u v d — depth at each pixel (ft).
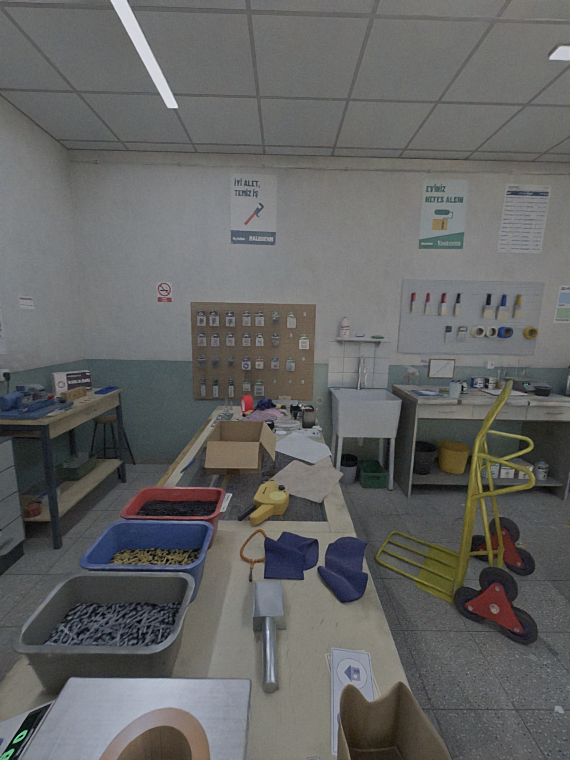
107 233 9.836
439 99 7.025
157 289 10.138
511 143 8.658
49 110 7.684
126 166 9.512
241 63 6.167
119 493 9.259
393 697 1.055
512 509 8.857
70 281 9.662
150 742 1.117
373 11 5.082
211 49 5.863
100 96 7.163
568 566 6.777
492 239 9.962
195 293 10.174
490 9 5.018
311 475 3.976
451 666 4.737
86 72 6.473
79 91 7.005
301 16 5.196
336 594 2.245
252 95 7.031
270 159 9.512
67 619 1.828
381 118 7.723
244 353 10.444
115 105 7.454
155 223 9.797
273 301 10.238
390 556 6.962
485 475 9.622
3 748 1.264
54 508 6.798
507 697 4.354
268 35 5.553
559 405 8.718
